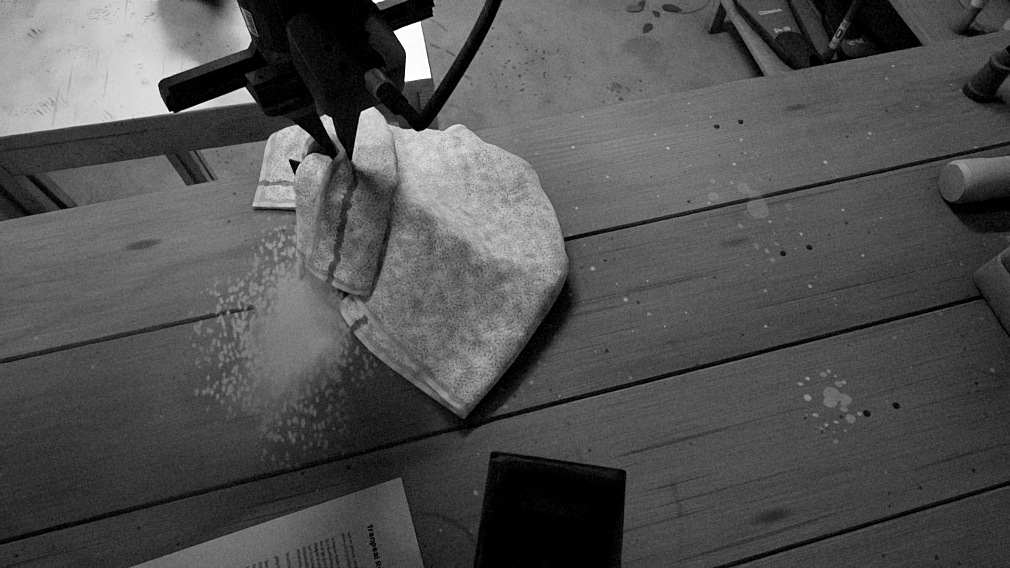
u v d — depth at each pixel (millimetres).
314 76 305
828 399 478
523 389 478
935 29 1153
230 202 551
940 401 479
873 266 532
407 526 432
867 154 586
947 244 543
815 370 489
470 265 467
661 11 1922
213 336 494
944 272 530
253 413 467
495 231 507
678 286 520
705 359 492
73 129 571
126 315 501
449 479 448
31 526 430
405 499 440
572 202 557
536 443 460
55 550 423
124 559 421
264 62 378
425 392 473
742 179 571
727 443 462
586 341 497
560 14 1909
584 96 1761
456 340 474
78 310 503
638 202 558
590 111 605
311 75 307
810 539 434
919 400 479
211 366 483
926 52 647
